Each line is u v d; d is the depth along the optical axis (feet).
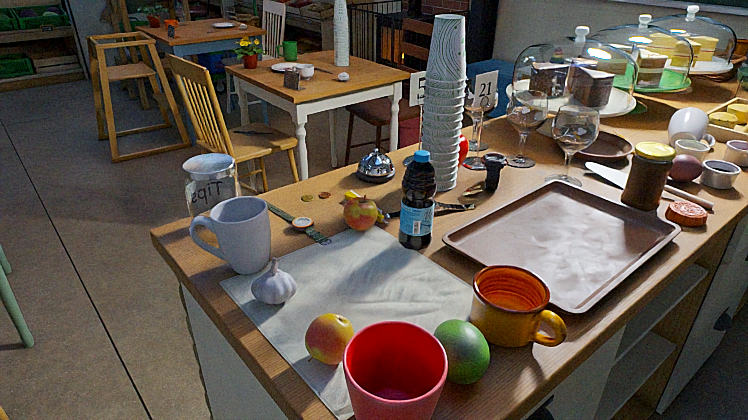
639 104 4.899
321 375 1.954
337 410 1.813
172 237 2.810
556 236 2.844
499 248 2.730
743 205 3.223
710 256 4.130
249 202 2.540
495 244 2.764
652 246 2.756
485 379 1.950
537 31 13.058
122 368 5.845
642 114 4.807
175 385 5.638
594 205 3.162
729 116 4.261
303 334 2.149
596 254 2.690
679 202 3.096
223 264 2.592
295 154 11.413
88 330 6.385
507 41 13.856
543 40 13.007
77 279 7.299
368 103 9.951
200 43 10.920
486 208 3.147
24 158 11.035
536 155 3.898
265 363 2.007
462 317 2.256
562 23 12.463
